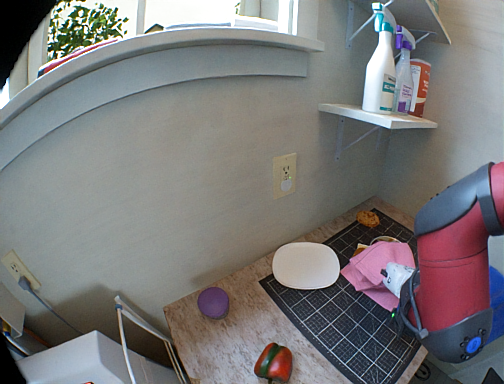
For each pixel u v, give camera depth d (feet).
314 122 1.473
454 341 0.374
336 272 1.747
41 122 0.231
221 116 0.992
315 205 2.074
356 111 1.160
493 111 1.147
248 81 0.967
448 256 0.440
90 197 0.642
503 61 0.730
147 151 0.800
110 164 0.672
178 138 0.891
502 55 0.696
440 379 2.421
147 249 1.050
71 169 0.496
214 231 1.386
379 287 1.547
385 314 1.417
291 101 1.235
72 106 0.350
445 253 0.448
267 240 1.850
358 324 1.361
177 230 1.163
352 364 1.088
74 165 0.504
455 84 1.382
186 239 1.245
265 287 1.640
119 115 0.593
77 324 0.691
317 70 1.202
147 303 1.208
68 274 0.609
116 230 0.836
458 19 0.839
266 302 1.529
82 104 0.390
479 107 1.274
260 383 0.970
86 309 0.761
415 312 0.569
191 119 0.885
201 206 1.212
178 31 0.473
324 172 1.889
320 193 2.023
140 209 0.913
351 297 1.575
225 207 1.351
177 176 0.998
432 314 0.478
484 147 1.419
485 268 0.385
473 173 0.397
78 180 0.551
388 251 1.646
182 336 1.166
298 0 0.721
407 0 0.655
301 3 0.745
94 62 0.295
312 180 1.833
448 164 1.901
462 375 2.081
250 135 1.189
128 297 1.052
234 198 1.365
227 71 0.819
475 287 0.381
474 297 0.378
